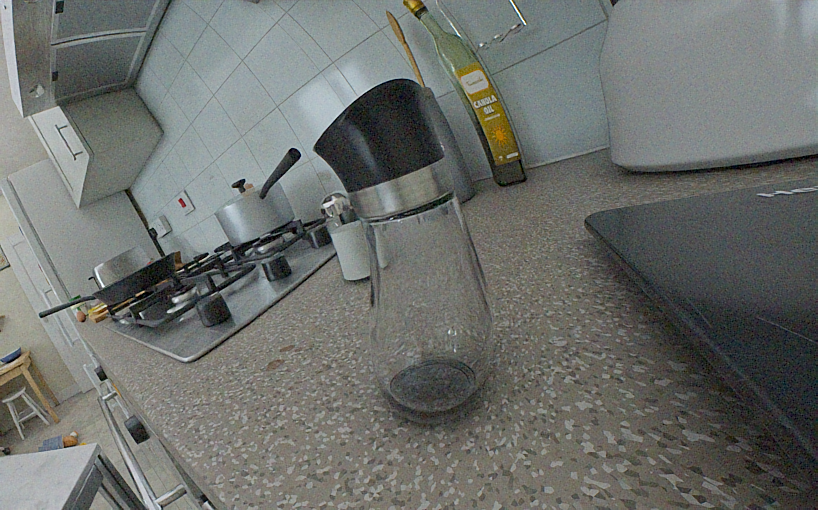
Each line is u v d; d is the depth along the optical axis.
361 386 0.101
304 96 0.386
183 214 1.062
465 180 0.126
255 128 0.553
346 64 0.254
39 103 0.729
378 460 0.062
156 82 0.739
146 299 0.473
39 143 2.308
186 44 0.534
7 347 2.925
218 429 0.140
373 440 0.072
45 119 1.034
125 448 0.457
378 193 0.055
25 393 2.708
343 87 0.297
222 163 0.730
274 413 0.126
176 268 1.094
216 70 0.527
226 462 0.113
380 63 0.189
